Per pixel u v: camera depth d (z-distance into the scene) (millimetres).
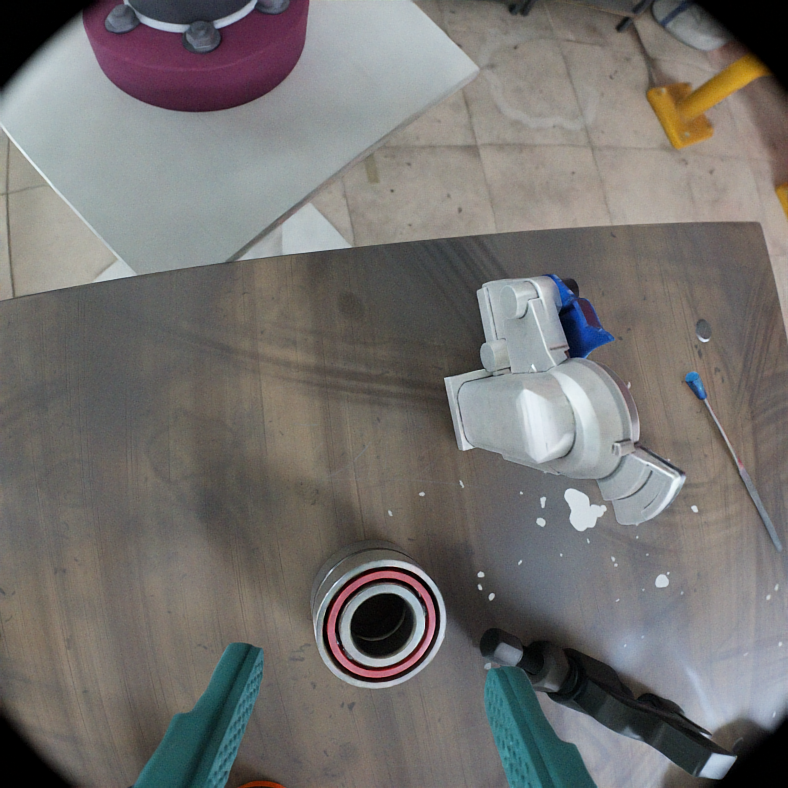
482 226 1173
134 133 289
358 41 333
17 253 889
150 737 168
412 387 204
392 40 341
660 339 242
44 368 166
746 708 254
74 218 924
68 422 168
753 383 261
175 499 177
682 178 1374
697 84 1440
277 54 282
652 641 233
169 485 177
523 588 214
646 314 240
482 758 204
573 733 218
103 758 162
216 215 301
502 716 118
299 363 192
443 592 203
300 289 193
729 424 253
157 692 170
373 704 193
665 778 234
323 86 324
